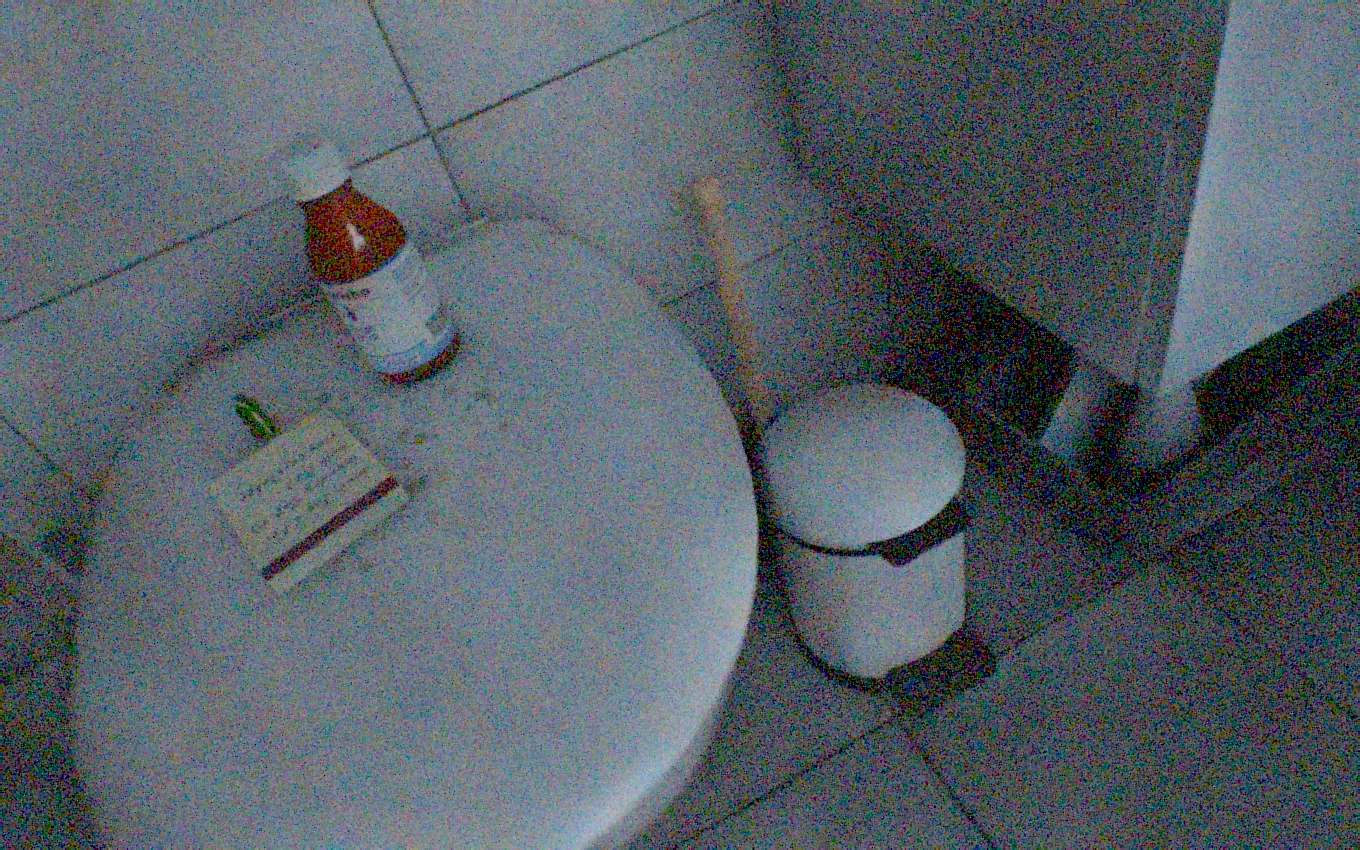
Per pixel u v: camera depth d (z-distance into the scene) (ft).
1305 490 2.736
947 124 1.943
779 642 2.812
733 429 1.401
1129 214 1.567
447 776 1.051
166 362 2.281
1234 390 2.705
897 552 2.036
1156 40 1.341
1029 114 1.683
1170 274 1.551
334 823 1.044
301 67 2.023
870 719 2.555
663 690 1.072
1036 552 2.813
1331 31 1.326
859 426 2.199
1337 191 1.585
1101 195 1.609
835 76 2.294
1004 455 2.891
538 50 2.229
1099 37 1.439
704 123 2.546
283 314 2.324
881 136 2.227
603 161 2.481
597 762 1.025
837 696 2.631
